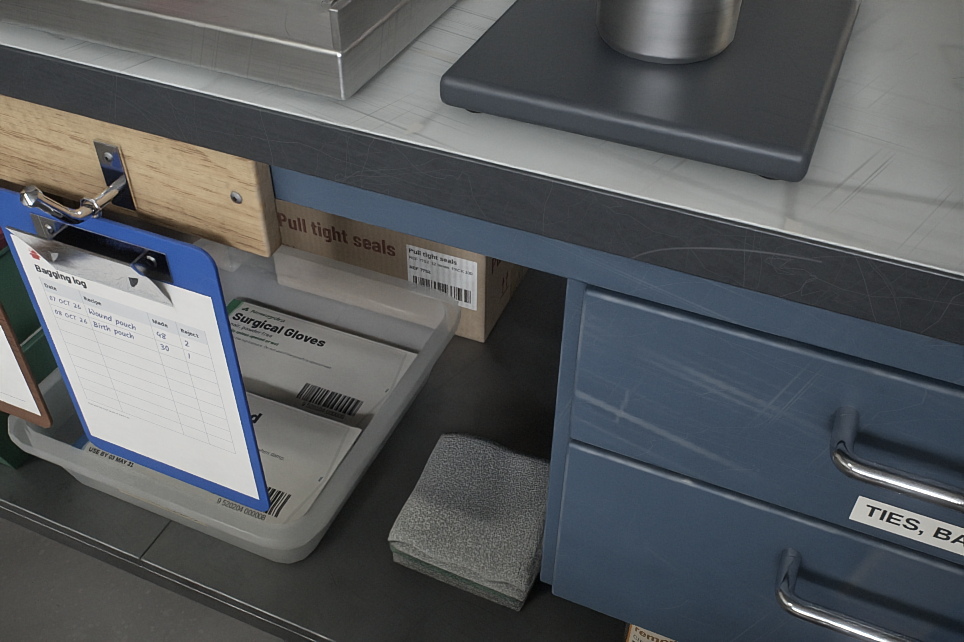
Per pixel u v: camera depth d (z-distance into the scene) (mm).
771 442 497
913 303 372
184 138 484
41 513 979
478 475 944
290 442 983
